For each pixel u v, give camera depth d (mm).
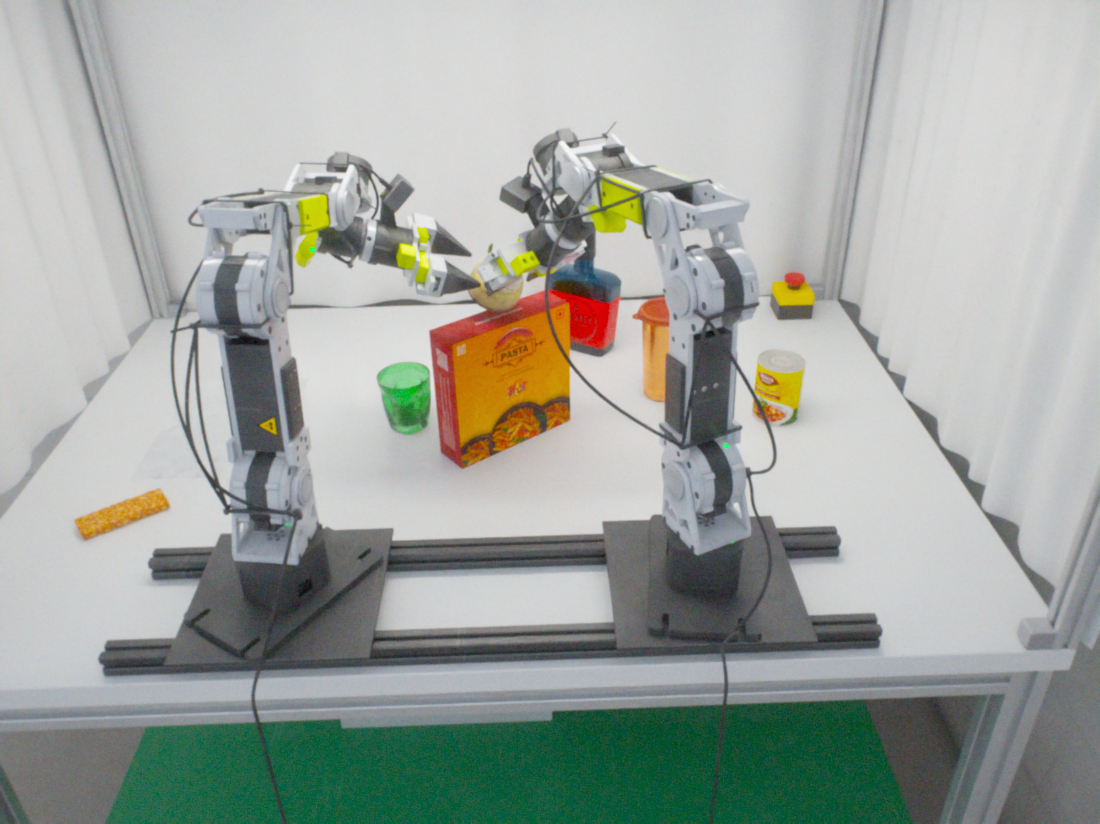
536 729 1727
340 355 1719
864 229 1807
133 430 1507
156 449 1458
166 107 1687
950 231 1399
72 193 1577
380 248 1234
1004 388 1274
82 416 1546
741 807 1582
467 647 1056
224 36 1640
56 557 1240
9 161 1380
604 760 1666
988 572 1191
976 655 1075
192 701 1068
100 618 1140
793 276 1807
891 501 1321
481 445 1407
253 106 1703
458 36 1655
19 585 1193
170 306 1851
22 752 1981
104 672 1055
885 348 1680
